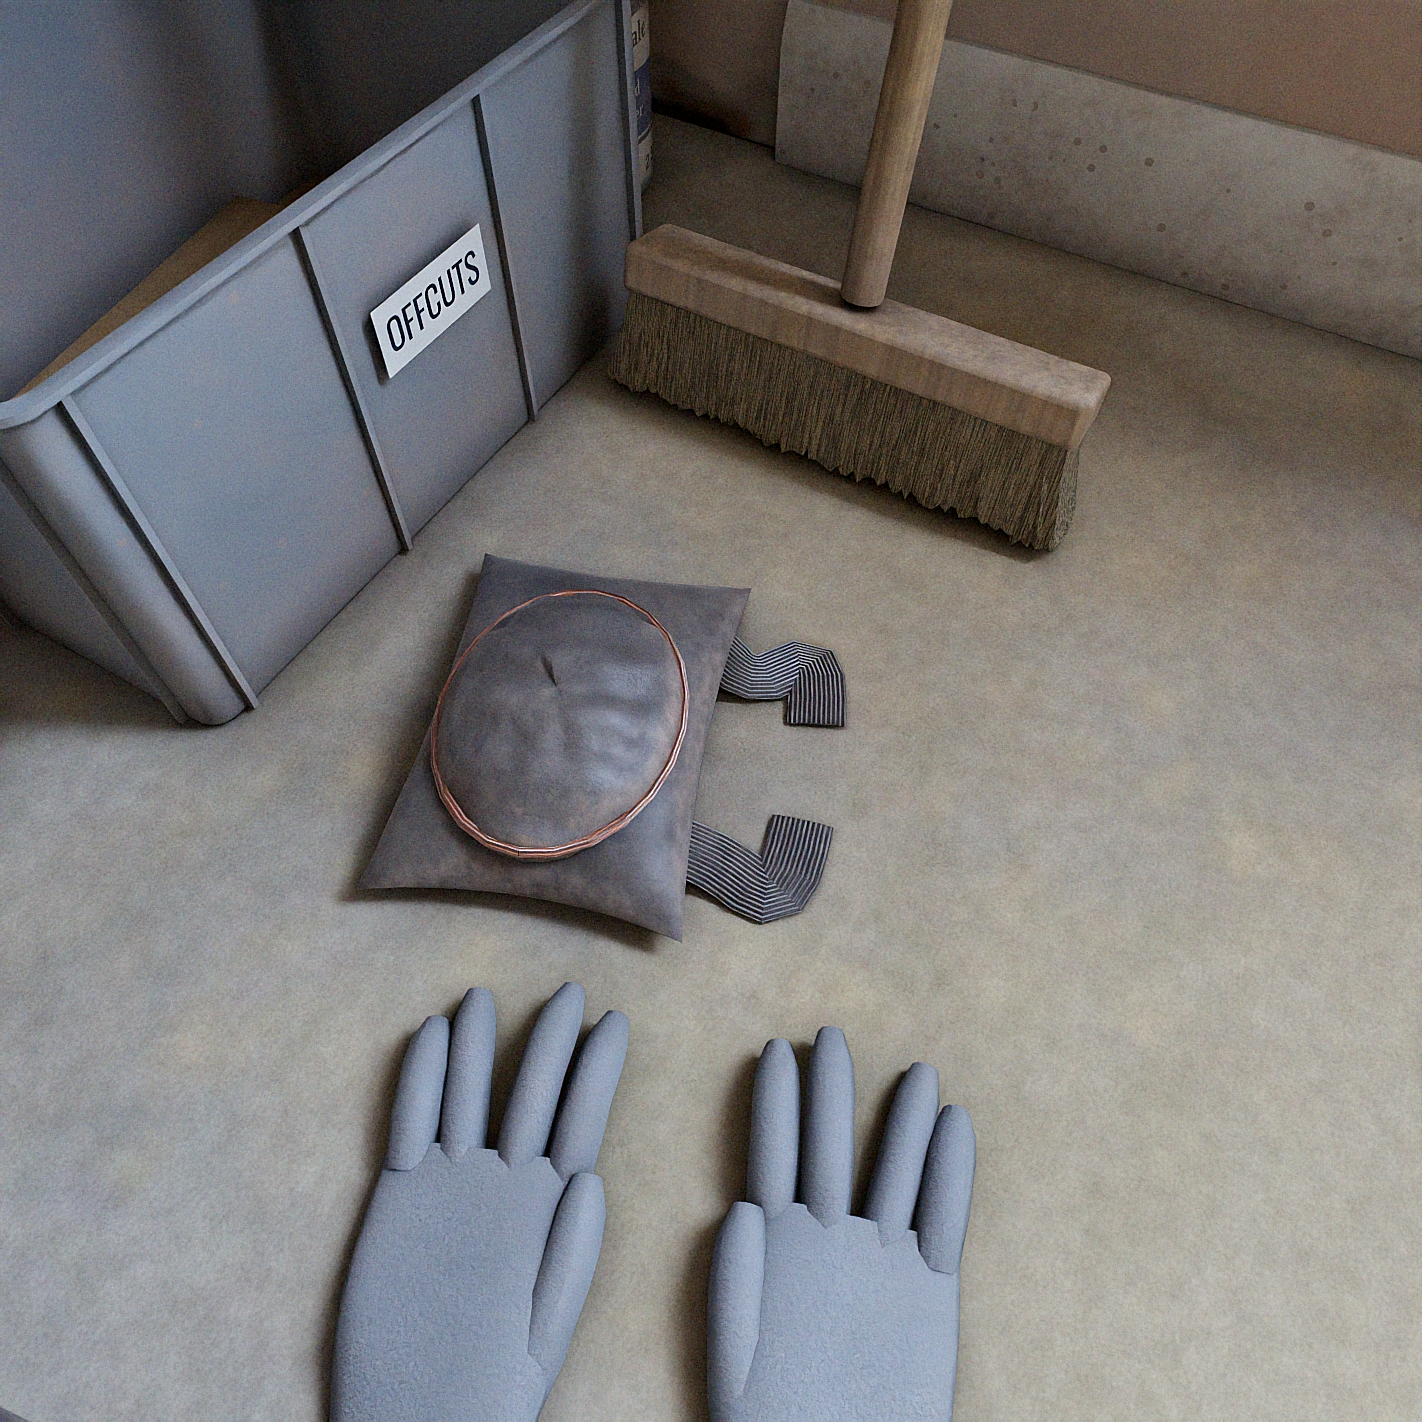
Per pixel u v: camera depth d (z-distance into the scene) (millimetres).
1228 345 770
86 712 591
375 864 517
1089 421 594
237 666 568
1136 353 765
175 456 476
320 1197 454
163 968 510
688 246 667
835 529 669
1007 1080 482
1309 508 681
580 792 498
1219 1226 449
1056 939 519
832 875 538
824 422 667
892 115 554
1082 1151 465
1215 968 512
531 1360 404
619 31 626
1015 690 601
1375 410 732
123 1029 493
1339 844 549
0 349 696
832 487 689
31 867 539
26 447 417
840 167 876
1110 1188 457
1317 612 633
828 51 813
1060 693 600
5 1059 486
